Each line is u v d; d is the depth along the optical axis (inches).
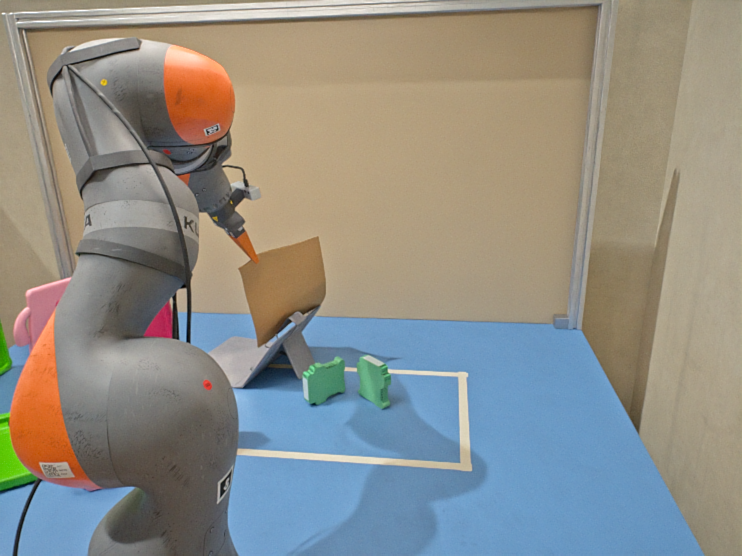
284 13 60.46
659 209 69.89
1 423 50.54
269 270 53.94
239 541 37.30
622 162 68.61
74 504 41.08
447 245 68.09
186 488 24.32
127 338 25.45
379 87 63.13
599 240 72.06
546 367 58.99
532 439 47.16
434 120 63.50
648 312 73.16
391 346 64.60
